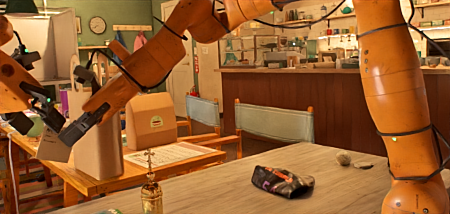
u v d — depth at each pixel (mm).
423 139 614
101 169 1099
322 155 1328
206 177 1148
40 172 3862
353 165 1197
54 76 6127
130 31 7140
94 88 703
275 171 1021
